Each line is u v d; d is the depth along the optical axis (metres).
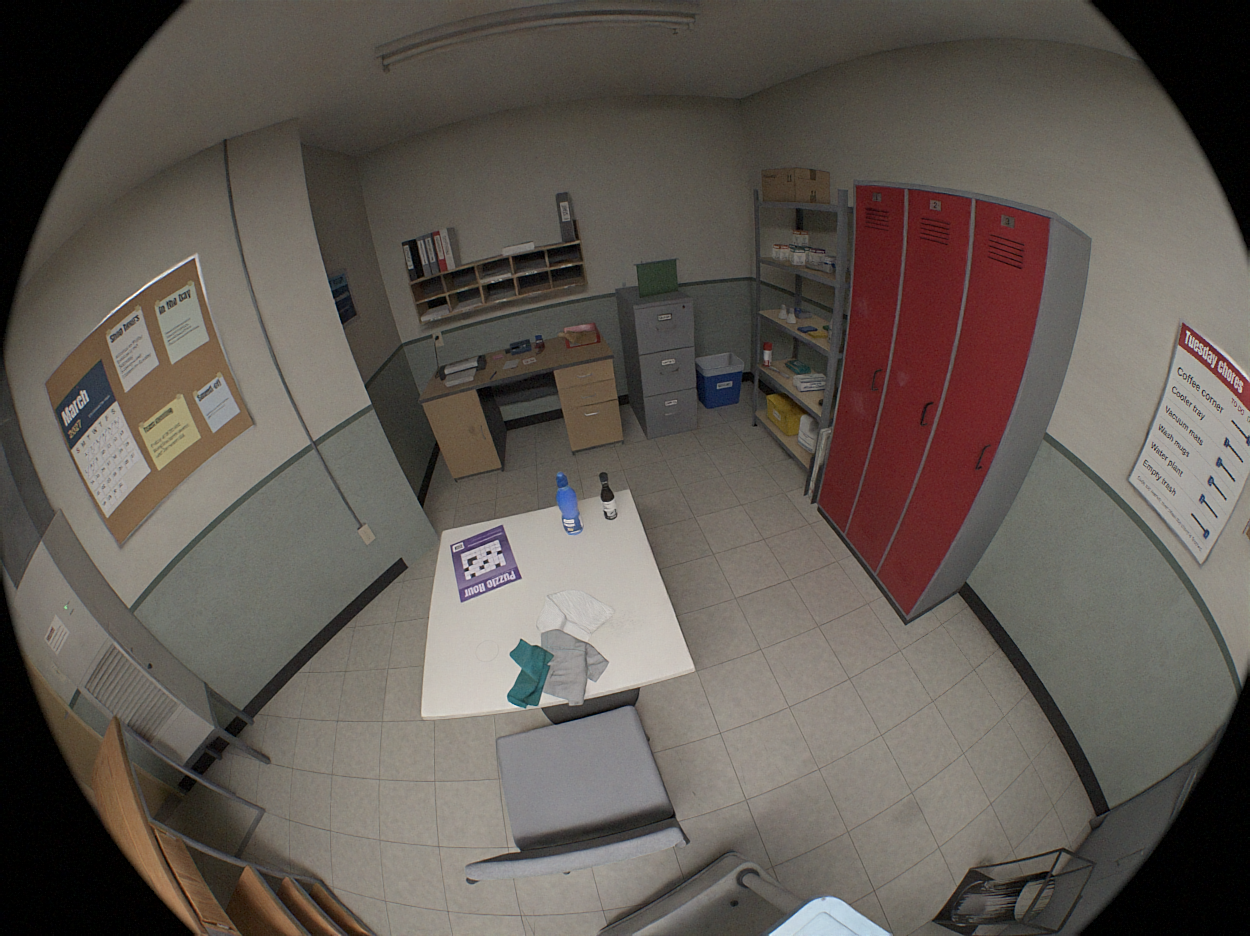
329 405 1.566
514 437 3.307
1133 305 0.453
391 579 2.080
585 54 1.271
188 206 0.599
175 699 0.618
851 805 0.954
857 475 1.762
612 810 0.779
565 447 3.090
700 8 0.837
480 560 1.218
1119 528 0.647
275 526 1.398
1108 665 0.595
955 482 1.147
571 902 0.776
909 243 1.063
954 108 0.804
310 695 1.411
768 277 2.859
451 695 0.840
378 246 2.263
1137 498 0.562
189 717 0.659
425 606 1.940
